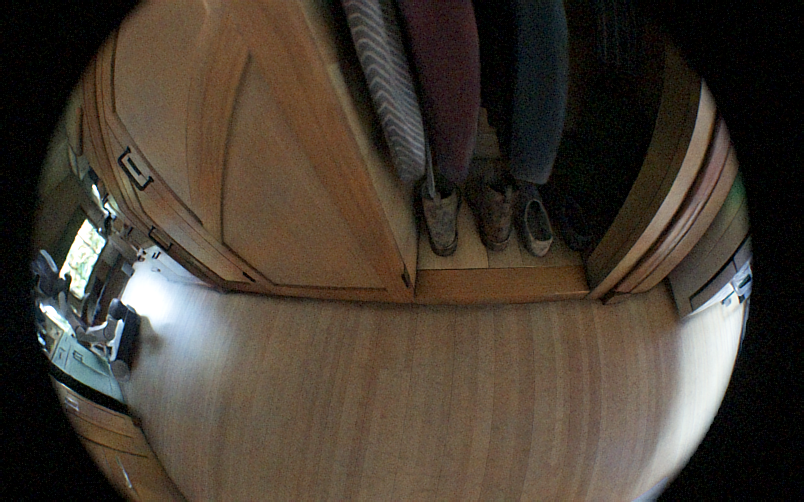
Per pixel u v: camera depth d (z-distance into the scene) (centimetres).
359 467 33.1
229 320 68.3
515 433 30.1
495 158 73.5
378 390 44.1
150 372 62.5
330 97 16.0
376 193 28.2
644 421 14.6
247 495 26.6
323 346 53.9
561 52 9.3
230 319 68.5
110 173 19.0
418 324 51.3
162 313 88.9
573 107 45.1
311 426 41.1
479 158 75.2
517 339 42.2
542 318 42.8
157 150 19.0
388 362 47.6
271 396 47.7
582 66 30.8
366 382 45.8
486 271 49.2
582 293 38.6
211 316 72.6
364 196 26.1
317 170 23.3
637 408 18.3
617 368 27.7
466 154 24.8
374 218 29.3
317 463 34.6
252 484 29.7
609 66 22.8
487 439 31.3
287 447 37.9
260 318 64.9
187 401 49.4
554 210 50.5
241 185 26.5
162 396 51.8
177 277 90.3
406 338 50.0
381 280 45.1
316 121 17.9
